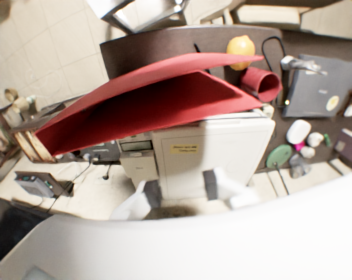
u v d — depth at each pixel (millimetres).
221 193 73
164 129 307
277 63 268
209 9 633
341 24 386
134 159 368
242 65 258
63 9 677
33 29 755
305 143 418
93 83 1099
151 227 51
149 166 380
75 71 1030
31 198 746
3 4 569
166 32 283
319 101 275
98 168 897
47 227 67
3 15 629
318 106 286
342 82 210
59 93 1175
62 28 779
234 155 325
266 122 255
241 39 223
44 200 721
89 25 777
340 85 218
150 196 91
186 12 676
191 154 338
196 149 326
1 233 330
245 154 318
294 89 282
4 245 291
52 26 759
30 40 818
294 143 400
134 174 410
